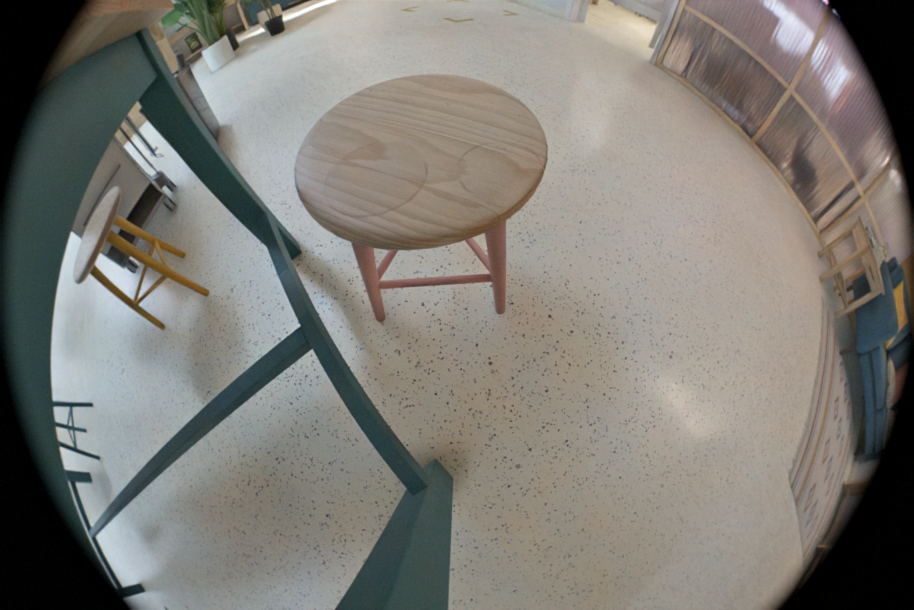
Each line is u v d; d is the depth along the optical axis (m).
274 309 0.673
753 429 0.477
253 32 2.444
